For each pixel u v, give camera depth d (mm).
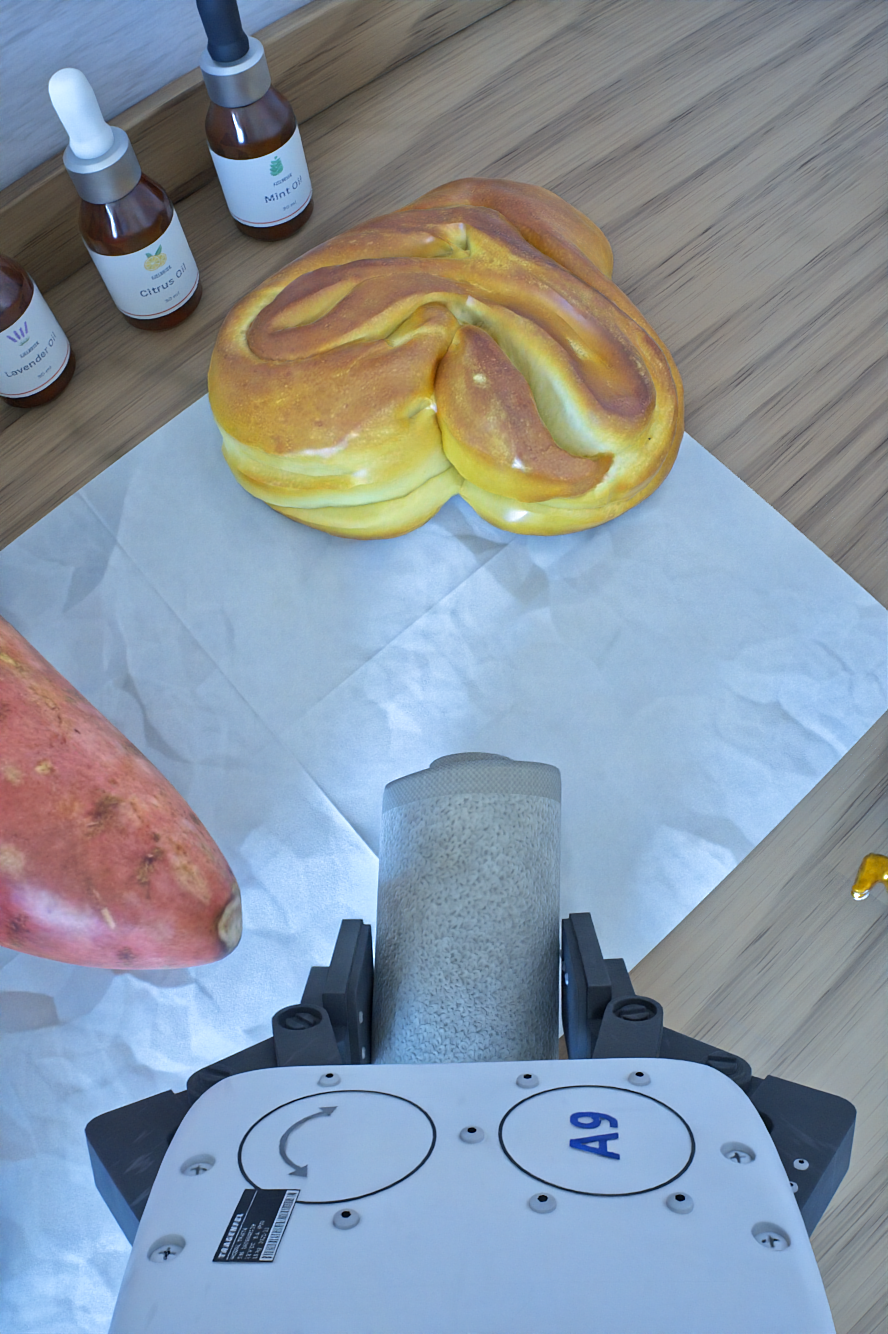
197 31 333
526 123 379
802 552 299
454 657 293
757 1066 246
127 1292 113
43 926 221
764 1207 123
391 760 283
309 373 276
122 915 223
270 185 334
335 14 355
